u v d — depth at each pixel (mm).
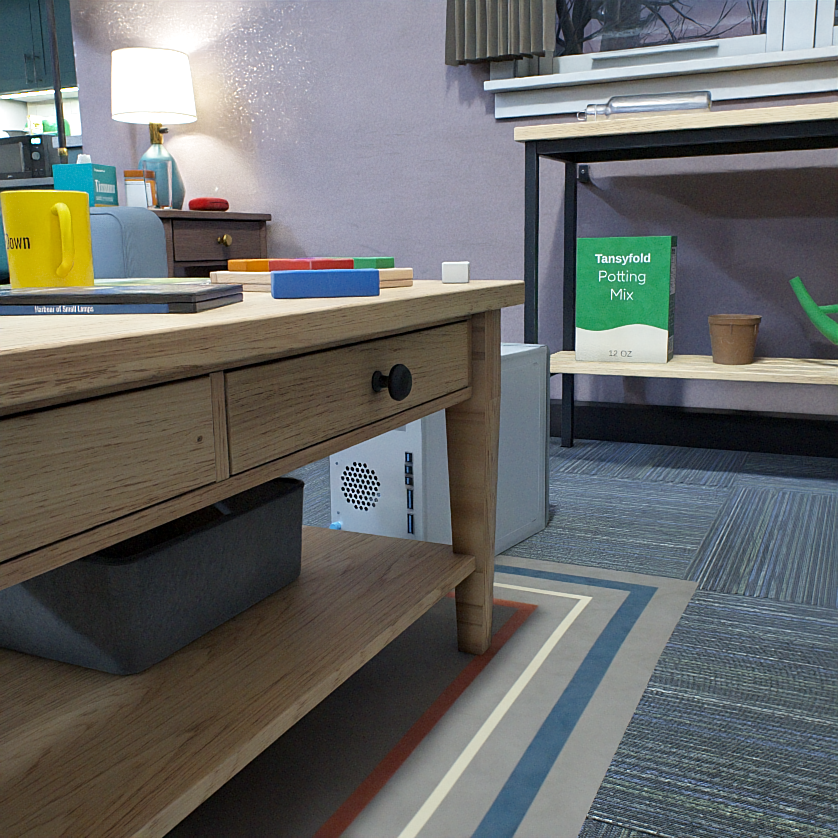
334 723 997
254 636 908
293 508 1031
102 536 561
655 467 2096
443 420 1347
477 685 1076
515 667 1120
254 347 620
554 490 1918
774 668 1111
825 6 2086
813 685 1068
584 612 1282
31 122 5672
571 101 2265
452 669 1118
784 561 1476
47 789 659
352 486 1390
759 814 832
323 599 1000
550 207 2348
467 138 2410
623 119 1821
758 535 1606
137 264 2029
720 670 1108
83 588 820
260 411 697
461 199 2447
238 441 675
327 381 782
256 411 692
